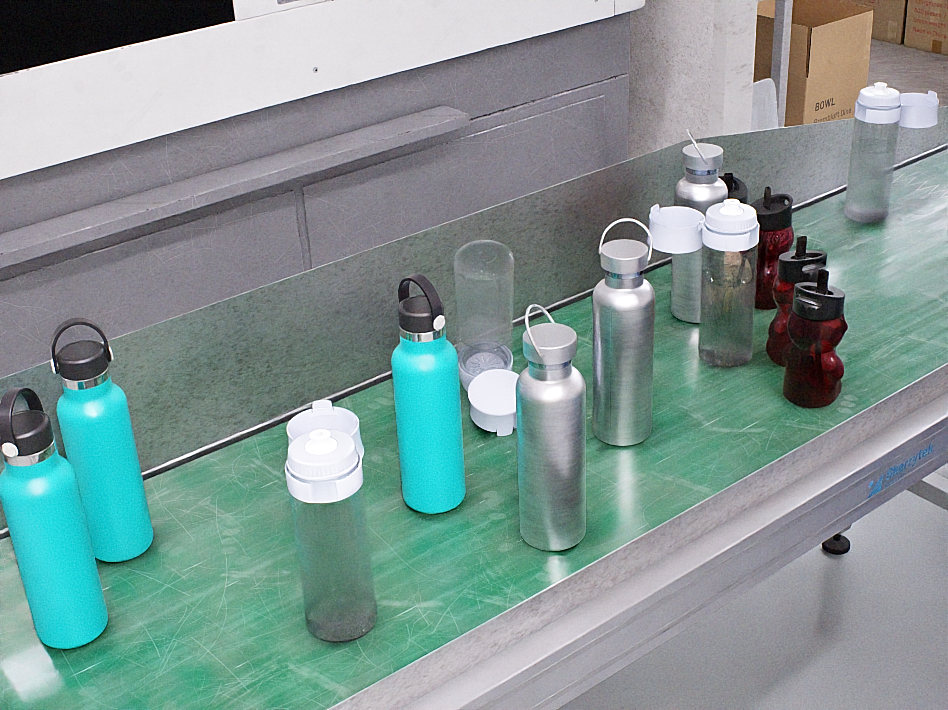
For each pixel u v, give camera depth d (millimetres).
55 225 2356
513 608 1250
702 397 1669
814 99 4243
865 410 1531
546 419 1318
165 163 2492
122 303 2539
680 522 1373
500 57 2911
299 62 2548
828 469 1506
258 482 1545
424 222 2943
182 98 2420
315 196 2731
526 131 3034
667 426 1613
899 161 2340
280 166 2567
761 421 1613
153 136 2412
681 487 1497
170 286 2593
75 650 1296
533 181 3106
